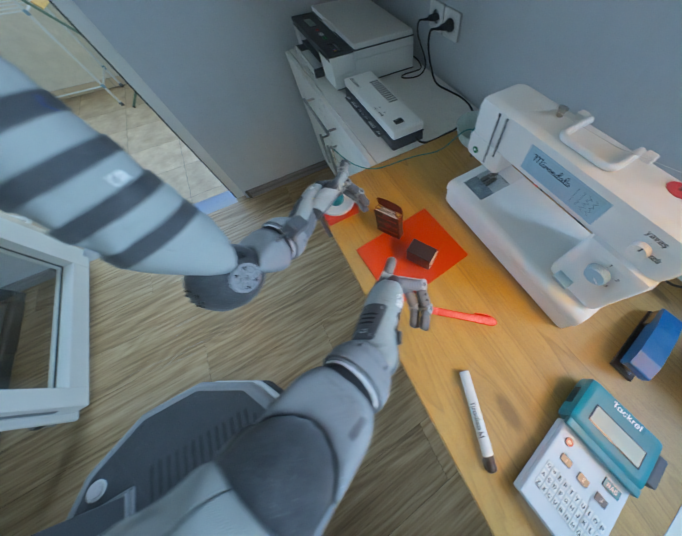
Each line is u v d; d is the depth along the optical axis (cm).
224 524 10.4
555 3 55.5
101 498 68.2
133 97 200.7
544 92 66.7
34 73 194.6
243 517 11.4
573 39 55.7
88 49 200.0
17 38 179.8
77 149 17.4
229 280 25.9
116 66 90.3
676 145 49.0
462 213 57.8
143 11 82.8
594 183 31.9
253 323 117.2
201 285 25.1
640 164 32.6
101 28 80.8
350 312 120.1
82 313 113.1
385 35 87.2
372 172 68.5
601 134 35.8
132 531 9.4
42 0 153.9
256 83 114.6
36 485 88.0
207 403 79.6
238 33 99.0
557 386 42.4
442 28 80.5
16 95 15.5
